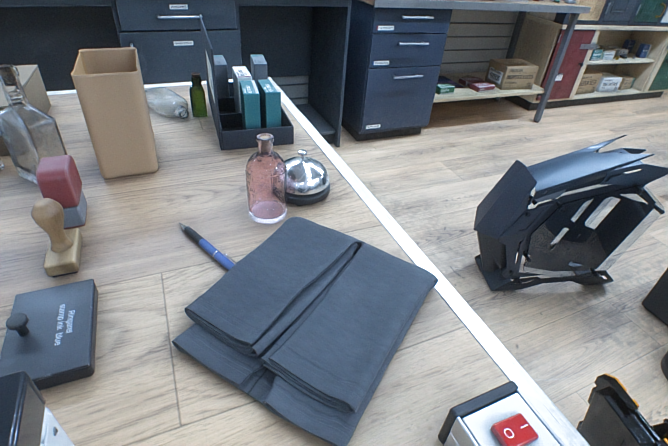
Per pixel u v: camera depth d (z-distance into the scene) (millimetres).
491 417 291
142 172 598
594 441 779
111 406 318
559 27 2990
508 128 3052
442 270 1700
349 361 348
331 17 2276
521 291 1635
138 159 585
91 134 540
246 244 491
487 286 1643
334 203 577
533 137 2952
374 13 2144
